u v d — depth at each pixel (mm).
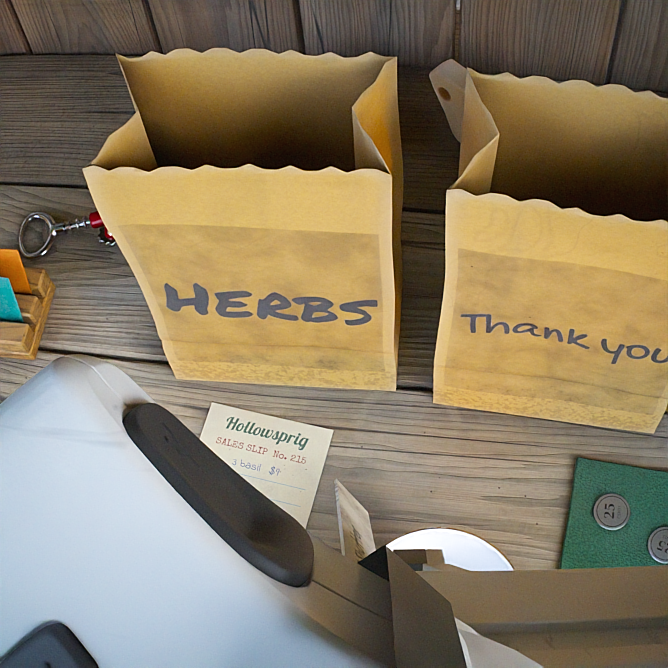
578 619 199
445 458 638
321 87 525
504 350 580
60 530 114
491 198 450
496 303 538
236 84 526
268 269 544
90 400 117
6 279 651
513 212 457
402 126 766
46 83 819
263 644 106
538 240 475
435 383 633
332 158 584
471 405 649
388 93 513
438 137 758
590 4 702
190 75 521
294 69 511
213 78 522
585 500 613
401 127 765
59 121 796
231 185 480
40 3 781
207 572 109
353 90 524
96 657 110
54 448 116
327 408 660
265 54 502
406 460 639
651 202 549
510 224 467
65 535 113
